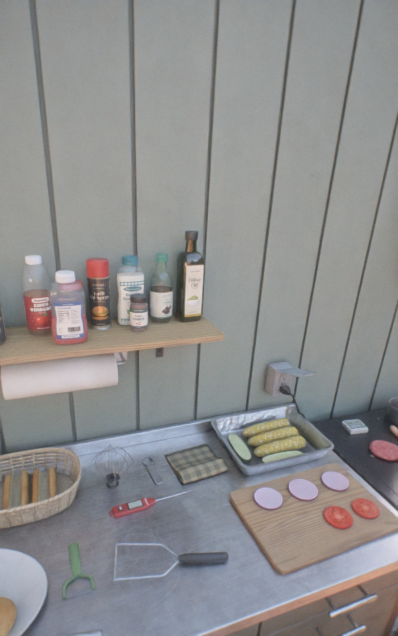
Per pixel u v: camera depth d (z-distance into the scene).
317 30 1.010
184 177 1.041
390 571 0.948
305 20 0.991
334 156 1.180
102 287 1.000
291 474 1.203
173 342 0.998
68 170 0.942
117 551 0.936
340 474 1.176
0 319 0.905
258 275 1.239
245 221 1.151
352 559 0.938
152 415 1.313
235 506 1.066
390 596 1.088
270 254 1.224
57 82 0.867
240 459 1.256
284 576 0.891
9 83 0.839
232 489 1.137
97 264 0.973
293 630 0.970
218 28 0.933
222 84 0.983
